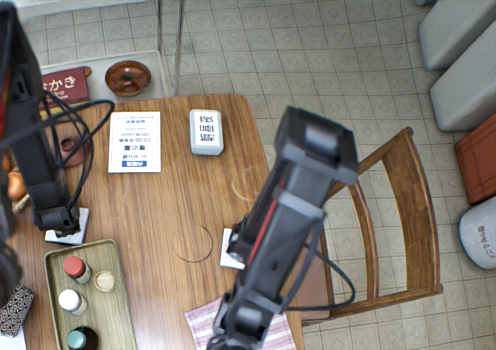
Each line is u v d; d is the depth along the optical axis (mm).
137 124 765
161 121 769
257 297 456
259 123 1525
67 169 765
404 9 1552
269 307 457
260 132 1523
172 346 751
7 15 314
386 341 1488
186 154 766
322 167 333
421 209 677
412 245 725
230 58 1539
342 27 1549
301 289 1038
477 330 1490
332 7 1553
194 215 760
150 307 753
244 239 596
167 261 757
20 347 750
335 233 1505
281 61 1540
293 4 1553
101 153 766
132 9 1551
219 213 761
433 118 1530
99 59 1310
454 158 1522
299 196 365
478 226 1366
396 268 1500
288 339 748
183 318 753
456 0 1375
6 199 303
